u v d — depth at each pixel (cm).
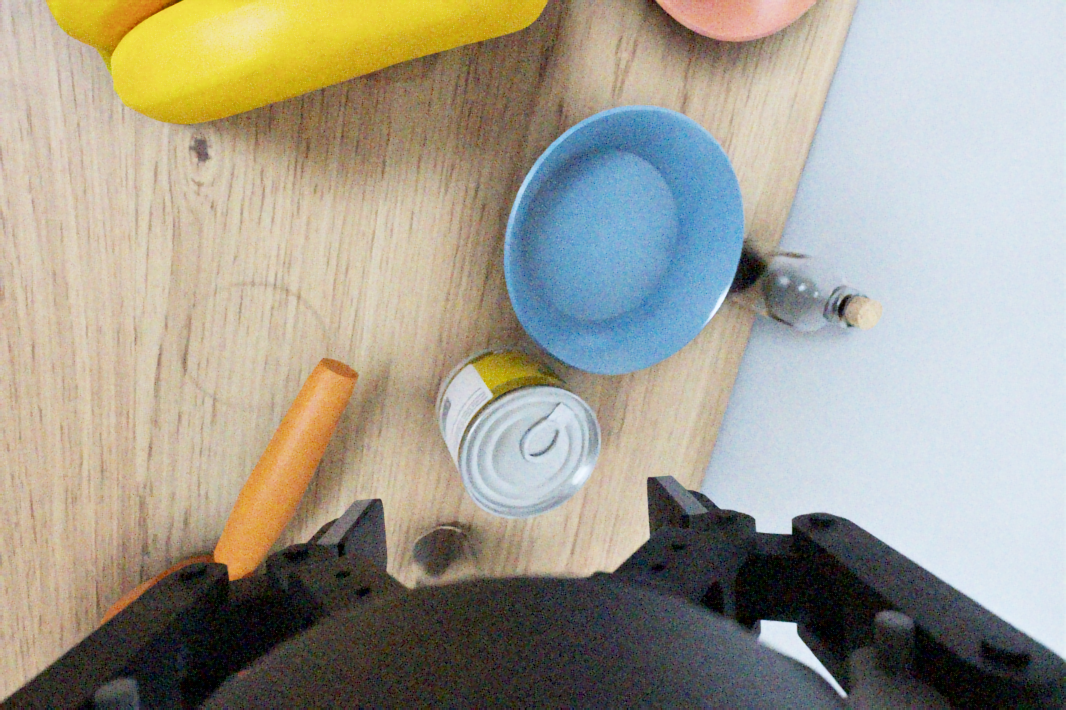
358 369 30.6
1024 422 26.1
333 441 31.5
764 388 40.4
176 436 28.6
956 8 30.2
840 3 33.1
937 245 30.2
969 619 8.2
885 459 32.0
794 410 37.9
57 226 24.1
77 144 23.4
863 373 33.6
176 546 30.5
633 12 29.2
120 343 26.4
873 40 34.6
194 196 25.4
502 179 29.8
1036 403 25.7
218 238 26.3
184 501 29.8
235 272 27.0
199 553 31.1
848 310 28.5
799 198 38.8
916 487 30.3
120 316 26.0
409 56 19.7
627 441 38.7
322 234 27.7
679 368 38.1
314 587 9.5
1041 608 25.0
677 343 32.7
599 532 40.7
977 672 7.1
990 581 26.9
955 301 29.2
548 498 30.8
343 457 32.0
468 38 20.9
